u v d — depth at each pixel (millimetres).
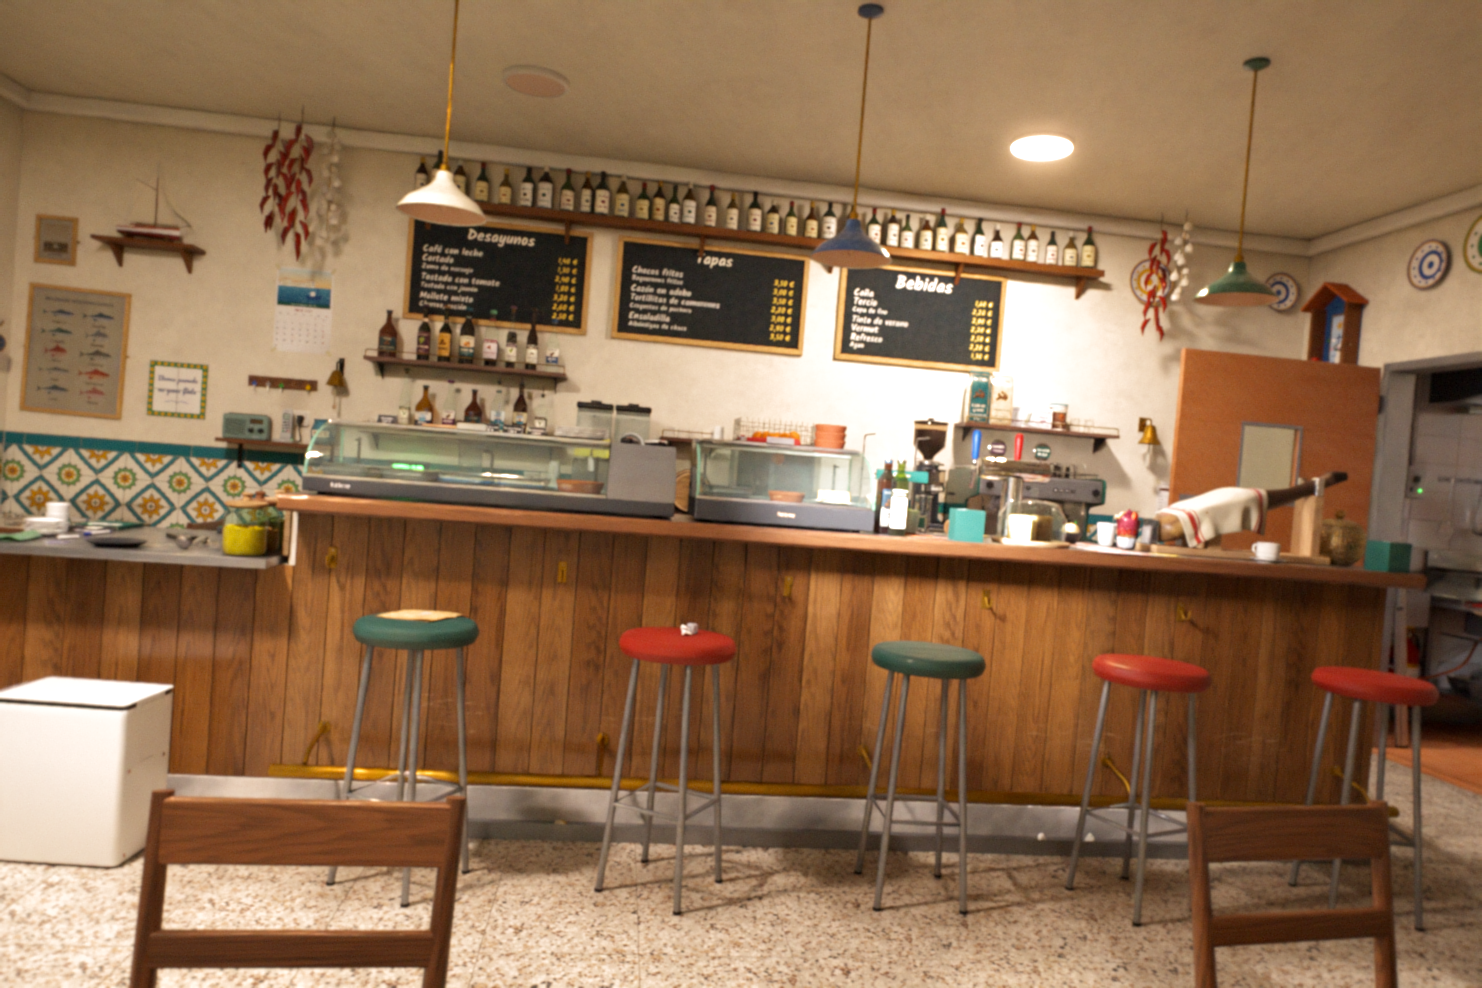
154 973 1178
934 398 5853
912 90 4243
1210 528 3643
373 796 3289
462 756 2890
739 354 5700
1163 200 5496
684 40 3924
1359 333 5644
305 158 5006
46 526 3228
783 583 3440
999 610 3541
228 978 2256
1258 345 6096
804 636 3456
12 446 5239
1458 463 6293
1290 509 5365
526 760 3352
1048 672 3572
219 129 5256
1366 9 3280
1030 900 3040
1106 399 5986
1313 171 4851
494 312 5406
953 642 3524
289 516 3229
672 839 3265
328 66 4486
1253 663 3670
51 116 5206
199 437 5352
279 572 3231
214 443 5363
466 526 3300
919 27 3657
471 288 5492
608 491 3280
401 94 4770
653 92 4494
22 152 5195
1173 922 2961
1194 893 1466
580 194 5558
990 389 5747
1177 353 6032
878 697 3497
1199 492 5296
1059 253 5917
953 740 3536
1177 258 5646
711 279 5655
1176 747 3644
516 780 3141
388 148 5363
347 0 3802
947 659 2863
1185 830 3019
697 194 5639
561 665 3355
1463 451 6294
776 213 5600
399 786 2984
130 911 2531
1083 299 5946
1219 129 4410
